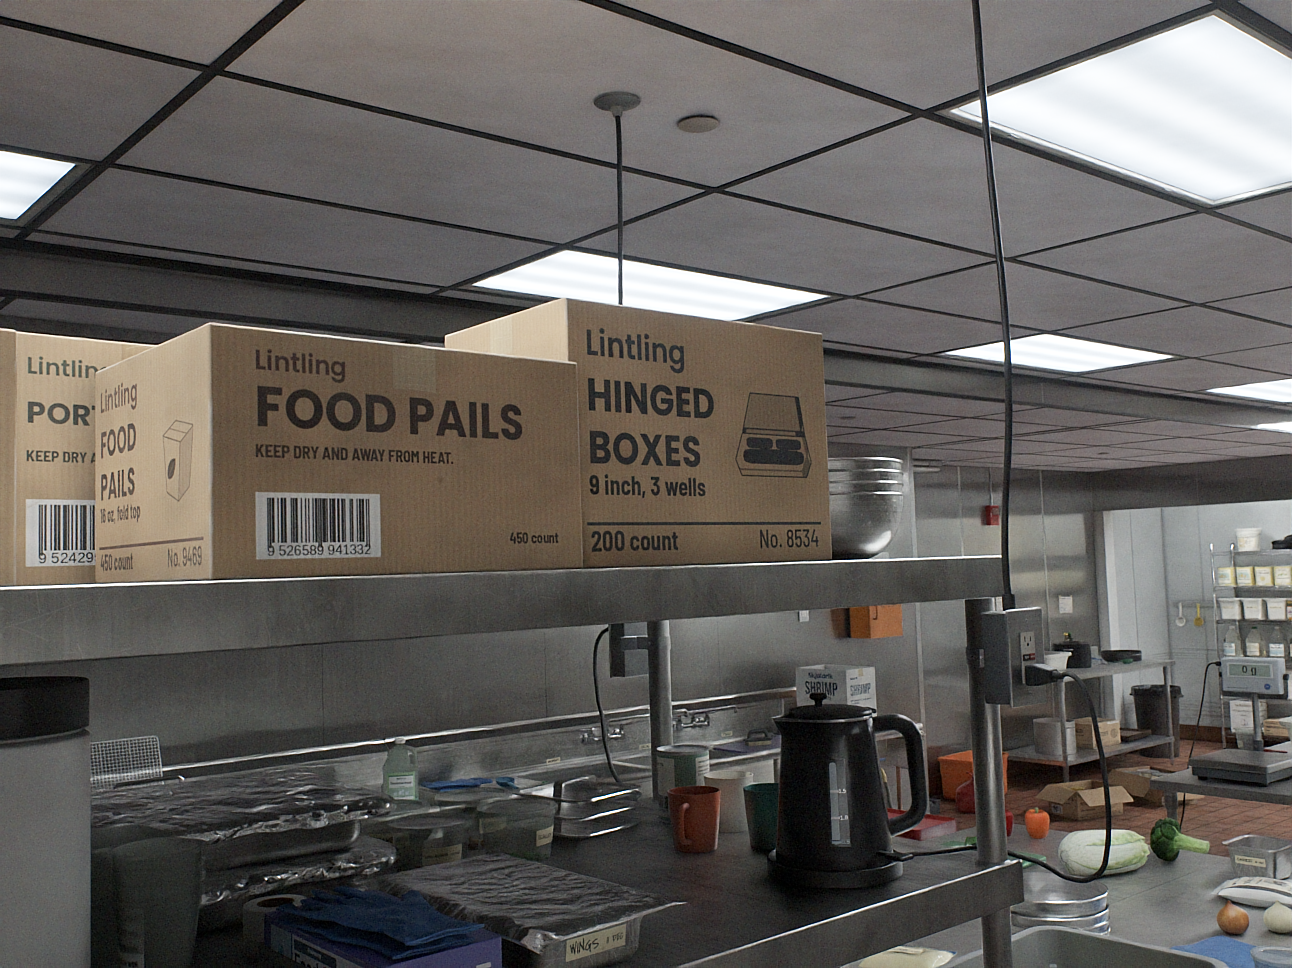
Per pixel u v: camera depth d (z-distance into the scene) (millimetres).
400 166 2724
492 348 1471
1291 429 8200
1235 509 11791
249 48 2093
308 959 1210
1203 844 3680
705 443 1477
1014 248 3624
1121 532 11825
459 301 4062
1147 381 6556
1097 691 11332
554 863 1777
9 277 3187
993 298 4319
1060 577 11078
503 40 2093
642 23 2045
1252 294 4383
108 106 2326
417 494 1173
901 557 8215
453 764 5847
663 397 1440
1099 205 3209
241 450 1062
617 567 1379
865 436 7572
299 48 2099
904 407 6192
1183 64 2320
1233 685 5296
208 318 3542
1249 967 2720
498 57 2162
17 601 915
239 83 2241
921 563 1614
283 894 1447
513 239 3351
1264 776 4859
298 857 1564
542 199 2999
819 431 1608
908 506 8305
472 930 1168
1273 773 4895
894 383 5513
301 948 1222
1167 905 3289
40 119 2379
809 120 2520
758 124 2534
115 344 1324
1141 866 3706
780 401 1565
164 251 3355
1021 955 2465
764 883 1627
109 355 1319
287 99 2323
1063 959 2506
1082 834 3606
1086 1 2020
